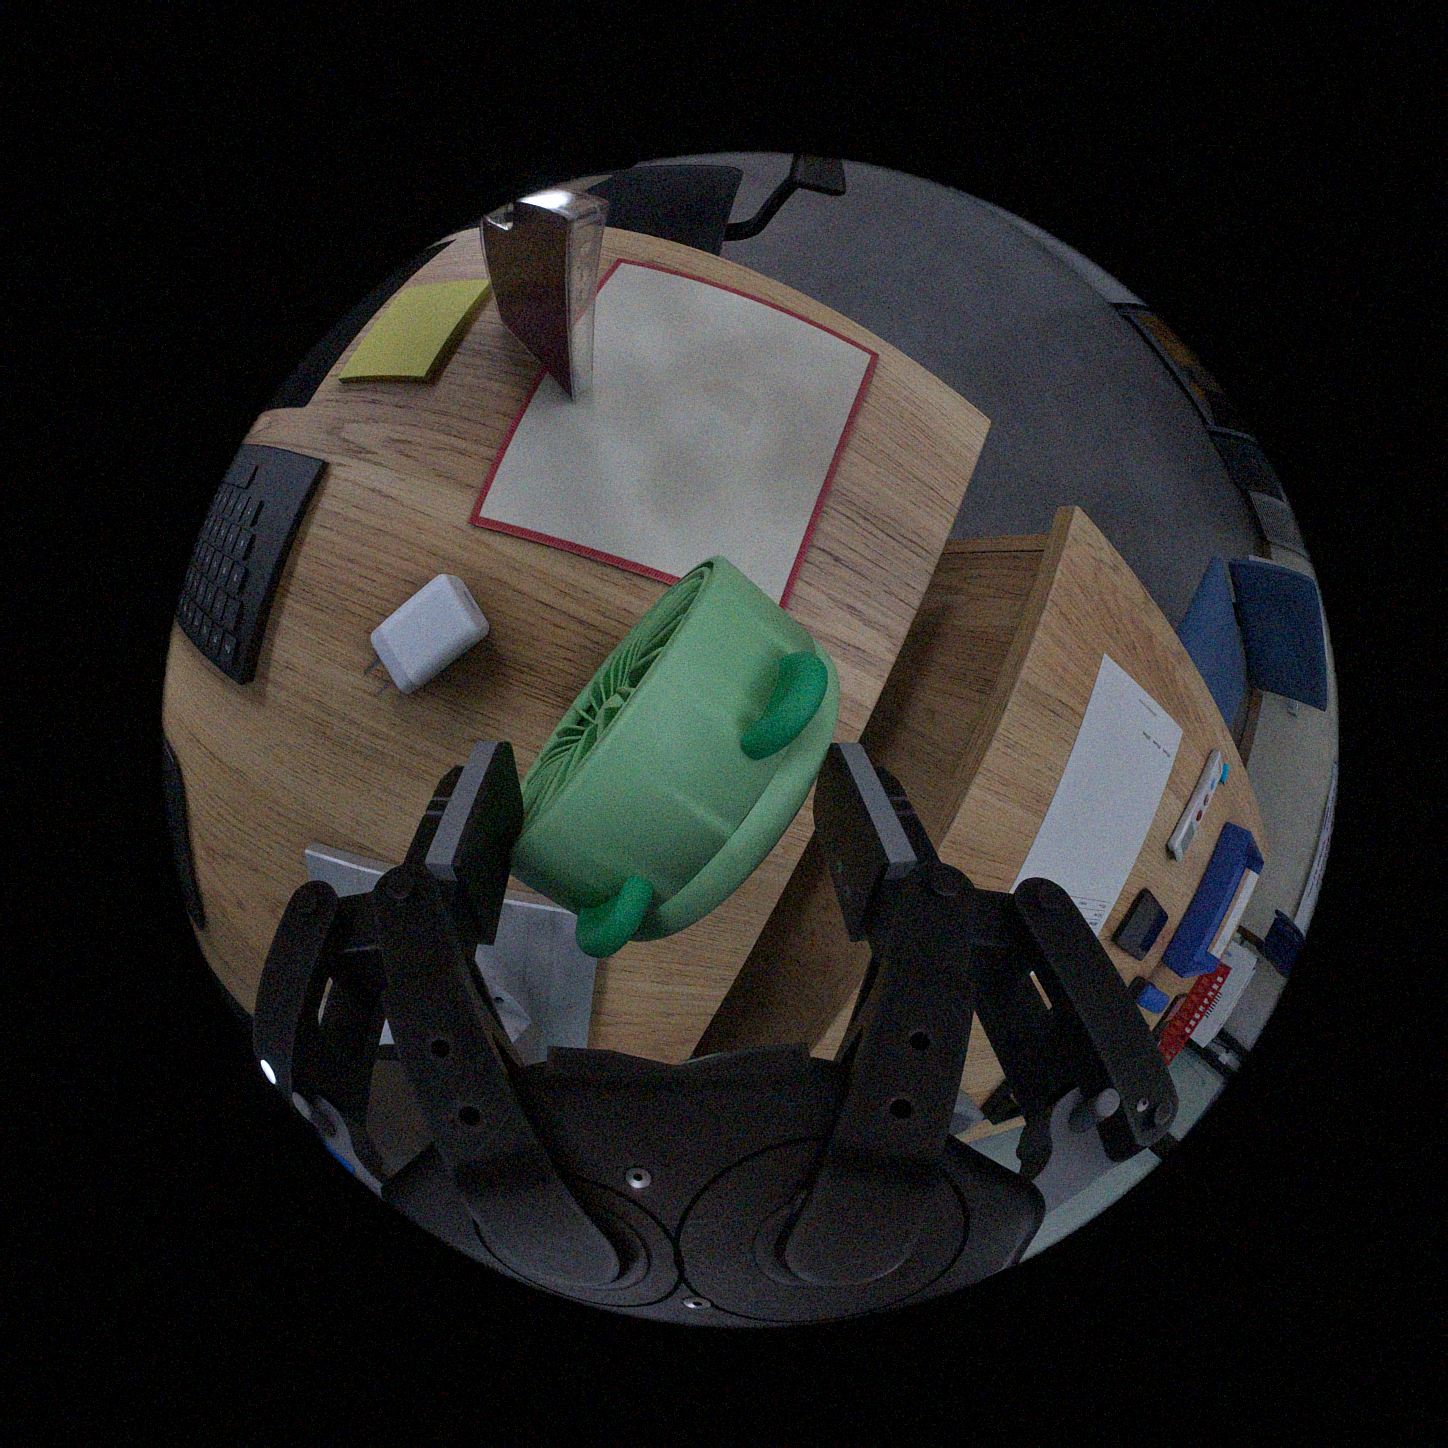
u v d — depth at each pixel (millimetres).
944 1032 51
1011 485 1106
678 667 91
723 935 322
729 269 214
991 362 1003
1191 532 1392
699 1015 335
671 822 94
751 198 706
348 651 217
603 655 260
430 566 222
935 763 408
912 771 430
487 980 246
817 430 255
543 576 241
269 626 193
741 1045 489
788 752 102
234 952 211
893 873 84
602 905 103
